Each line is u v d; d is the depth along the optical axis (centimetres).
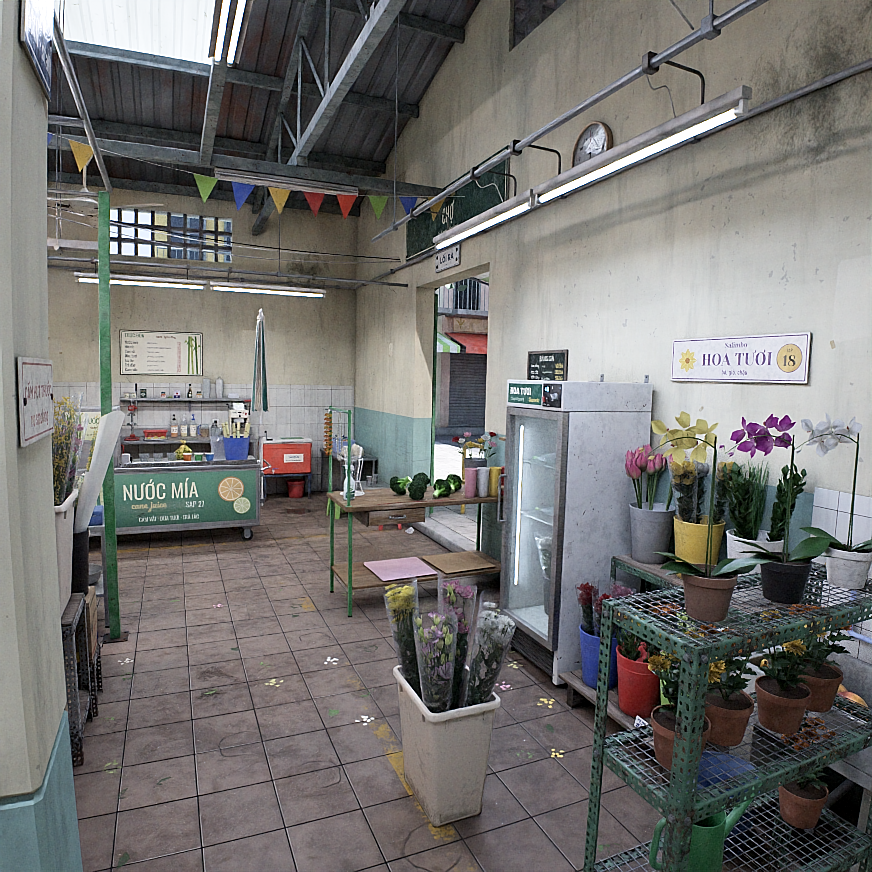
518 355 472.8
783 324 264.4
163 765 253.6
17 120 56.5
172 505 574.2
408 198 517.9
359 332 870.6
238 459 608.2
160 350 783.0
